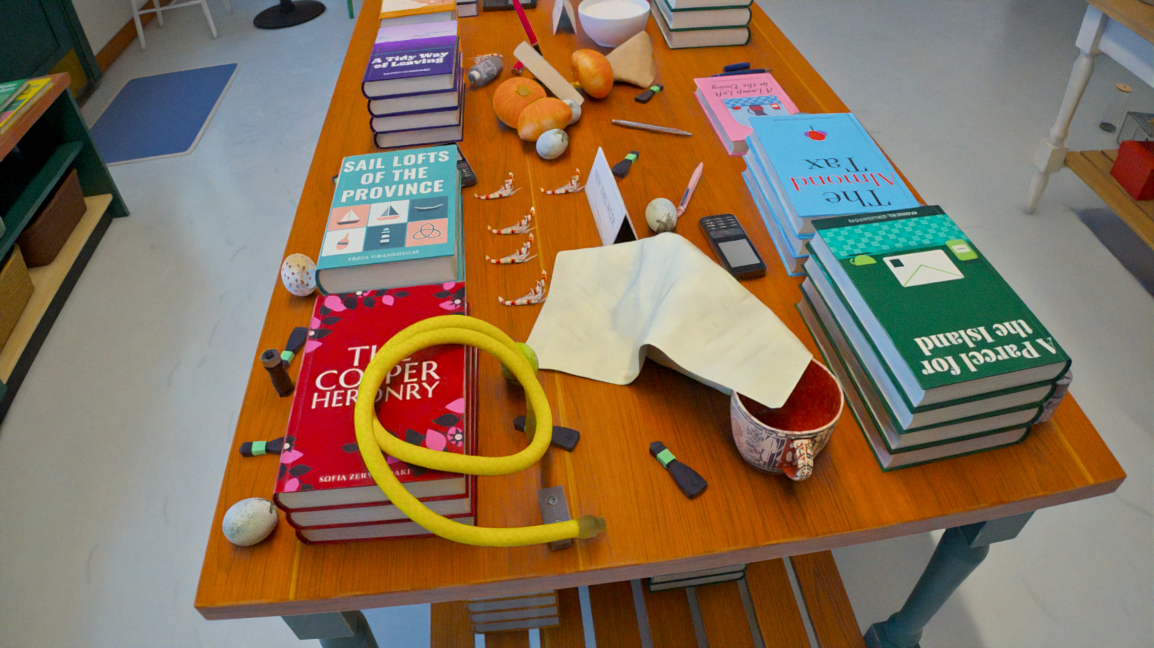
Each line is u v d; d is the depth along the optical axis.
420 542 0.642
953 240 0.726
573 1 1.604
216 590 0.610
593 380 0.775
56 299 2.055
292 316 0.870
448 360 0.673
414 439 0.607
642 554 0.624
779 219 0.911
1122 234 2.119
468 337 0.679
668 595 1.167
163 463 1.645
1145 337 1.789
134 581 1.419
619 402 0.751
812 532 0.630
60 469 1.636
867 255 0.714
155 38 3.733
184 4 3.505
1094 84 2.898
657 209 0.932
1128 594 1.282
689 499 0.662
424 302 0.733
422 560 0.629
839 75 2.961
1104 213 2.203
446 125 1.133
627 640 1.115
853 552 1.411
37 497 1.576
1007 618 1.280
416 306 0.729
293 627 0.721
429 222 0.851
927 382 0.589
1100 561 1.342
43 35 2.939
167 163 2.688
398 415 0.627
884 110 2.729
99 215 2.278
